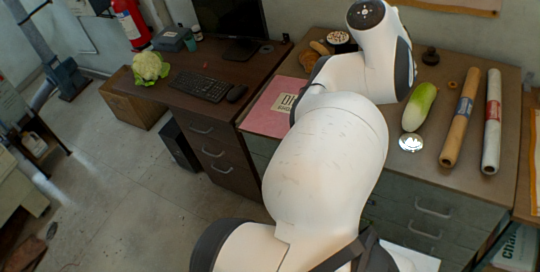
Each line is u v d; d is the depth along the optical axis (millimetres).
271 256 289
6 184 1930
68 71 3245
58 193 2428
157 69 1681
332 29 1481
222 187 2108
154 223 2040
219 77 1595
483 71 1080
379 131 343
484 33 1073
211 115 1426
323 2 1395
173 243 1914
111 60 2984
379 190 1042
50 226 2183
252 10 1431
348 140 305
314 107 365
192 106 1498
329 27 1481
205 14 1590
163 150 2457
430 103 975
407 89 524
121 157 2520
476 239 937
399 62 507
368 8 507
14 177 1975
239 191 1961
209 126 1543
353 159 295
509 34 1010
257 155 1314
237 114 1411
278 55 1603
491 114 896
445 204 905
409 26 1249
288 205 287
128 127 2746
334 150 293
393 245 922
